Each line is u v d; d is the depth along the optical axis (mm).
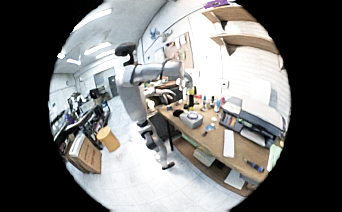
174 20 652
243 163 108
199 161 588
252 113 175
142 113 386
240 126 244
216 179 318
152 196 301
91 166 281
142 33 1719
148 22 1127
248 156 117
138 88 317
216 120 404
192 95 514
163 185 466
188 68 973
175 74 223
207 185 361
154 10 624
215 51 534
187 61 906
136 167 692
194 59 818
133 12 494
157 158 541
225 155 188
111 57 2530
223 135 295
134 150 983
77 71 1260
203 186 366
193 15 392
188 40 710
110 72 4542
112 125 1658
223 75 588
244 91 432
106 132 859
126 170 610
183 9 382
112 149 875
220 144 254
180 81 413
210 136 317
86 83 2041
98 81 4085
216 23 294
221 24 259
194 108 607
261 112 143
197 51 720
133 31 1394
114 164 645
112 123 1752
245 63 319
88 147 475
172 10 499
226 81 563
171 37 934
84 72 1721
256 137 151
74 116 521
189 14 412
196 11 310
